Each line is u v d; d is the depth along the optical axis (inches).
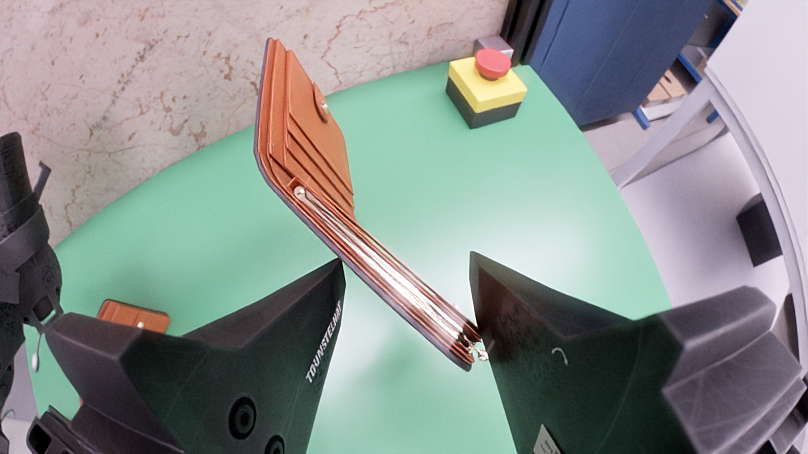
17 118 5.13
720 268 34.06
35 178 8.13
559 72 31.79
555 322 1.99
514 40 14.48
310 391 2.82
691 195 38.40
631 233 12.97
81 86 7.09
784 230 12.32
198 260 12.50
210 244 12.75
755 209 31.52
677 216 37.05
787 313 37.47
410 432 10.38
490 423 10.44
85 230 12.95
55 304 4.27
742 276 33.36
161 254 12.56
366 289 12.20
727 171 40.78
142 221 13.12
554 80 33.10
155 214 13.25
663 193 38.30
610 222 13.15
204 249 12.67
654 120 55.13
